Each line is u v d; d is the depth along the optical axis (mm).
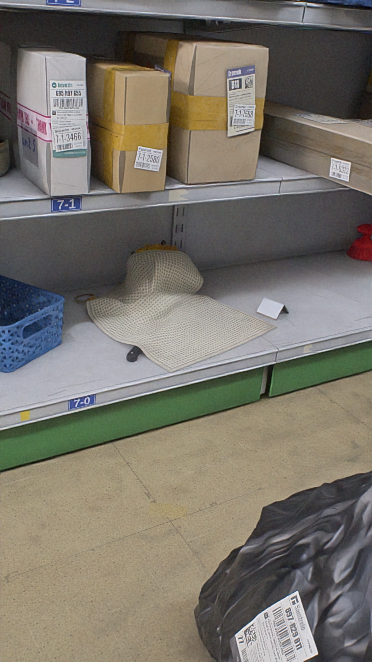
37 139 1186
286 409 1664
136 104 1175
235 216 2003
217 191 1396
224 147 1340
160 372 1449
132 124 1188
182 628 1063
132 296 1718
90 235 1782
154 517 1285
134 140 1200
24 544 1198
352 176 1405
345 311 1816
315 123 1490
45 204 1215
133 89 1165
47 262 1752
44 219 1695
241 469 1436
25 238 1691
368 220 2306
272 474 1429
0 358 1384
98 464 1417
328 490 898
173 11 1180
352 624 757
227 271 2022
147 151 1222
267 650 797
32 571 1144
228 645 875
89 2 1101
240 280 1964
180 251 1805
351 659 735
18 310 1585
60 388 1362
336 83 1978
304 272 2062
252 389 1640
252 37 1770
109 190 1266
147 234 1872
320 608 776
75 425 1404
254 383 1634
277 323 1716
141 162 1226
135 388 1420
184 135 1306
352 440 1564
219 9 1222
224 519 1294
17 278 1728
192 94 1262
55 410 1338
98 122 1260
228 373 1539
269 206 2053
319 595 785
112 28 1572
